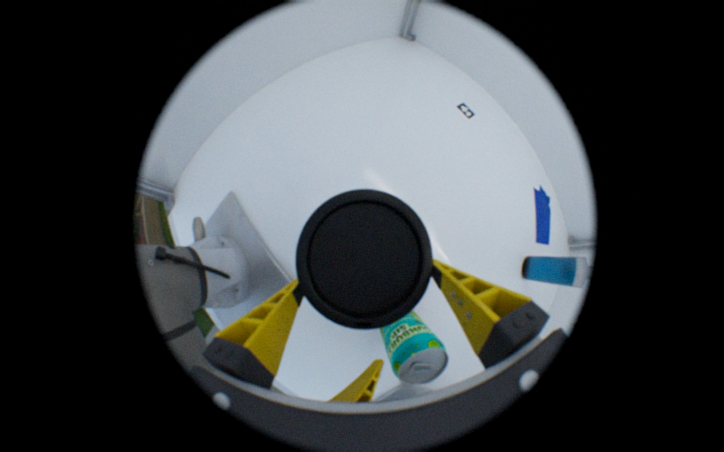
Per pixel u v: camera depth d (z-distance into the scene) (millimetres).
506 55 154
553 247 279
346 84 272
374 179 252
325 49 268
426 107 279
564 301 210
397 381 217
